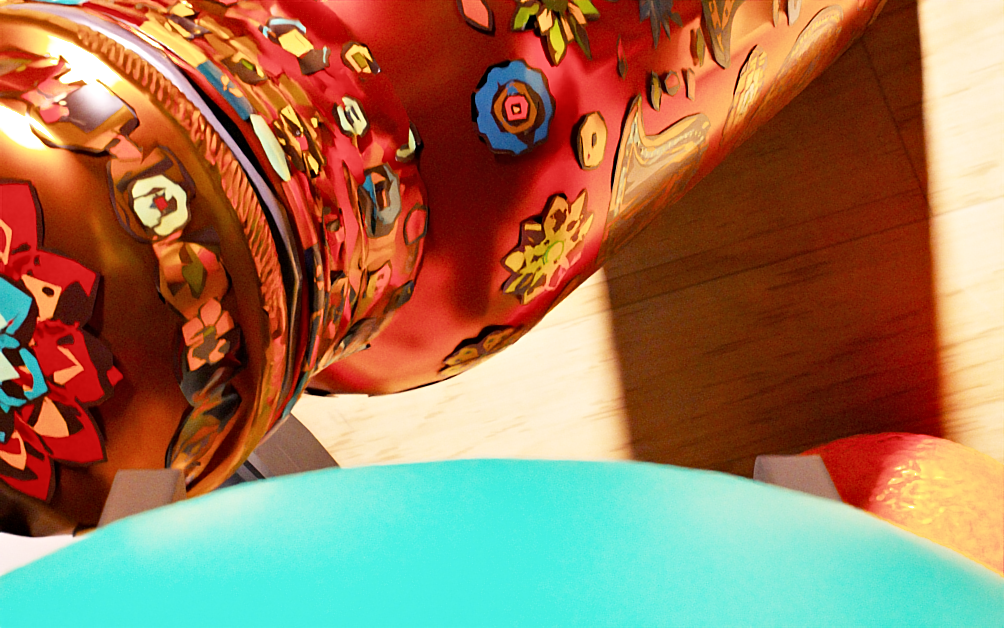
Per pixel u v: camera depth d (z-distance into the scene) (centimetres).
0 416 17.2
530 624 6.7
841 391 37.9
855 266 36.6
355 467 8.4
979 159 34.6
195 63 17.3
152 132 16.5
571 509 7.6
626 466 8.3
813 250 36.9
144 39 17.3
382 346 21.3
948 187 35.1
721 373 39.0
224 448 17.7
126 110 16.5
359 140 19.0
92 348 16.4
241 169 16.9
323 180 18.4
